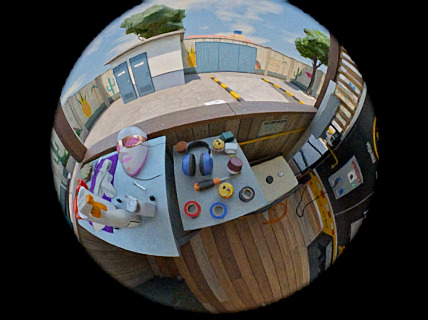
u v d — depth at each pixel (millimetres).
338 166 587
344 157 487
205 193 376
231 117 535
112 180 292
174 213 356
